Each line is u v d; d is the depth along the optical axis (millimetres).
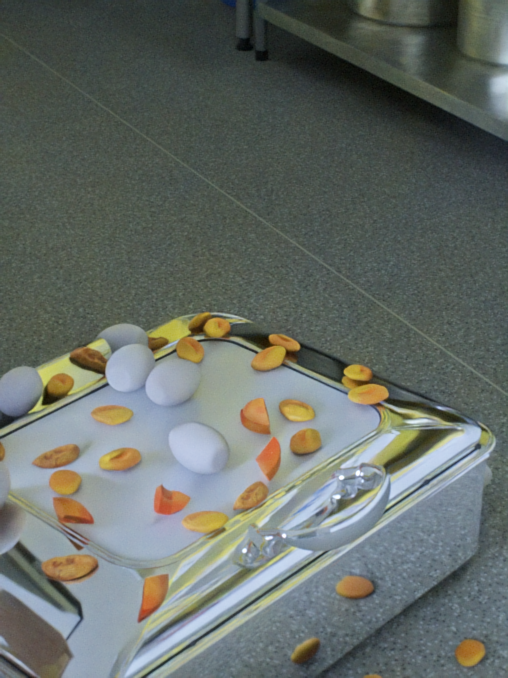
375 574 1413
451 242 2324
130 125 2779
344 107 2874
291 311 2113
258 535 1264
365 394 1456
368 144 2699
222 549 1264
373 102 2901
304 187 2518
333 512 1344
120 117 2819
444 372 1960
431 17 2895
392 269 2237
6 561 1260
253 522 1293
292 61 3127
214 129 2764
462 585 1561
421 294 2163
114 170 2582
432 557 1491
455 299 2149
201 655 1221
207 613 1234
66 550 1255
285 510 1316
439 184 2533
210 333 1570
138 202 2458
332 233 2352
